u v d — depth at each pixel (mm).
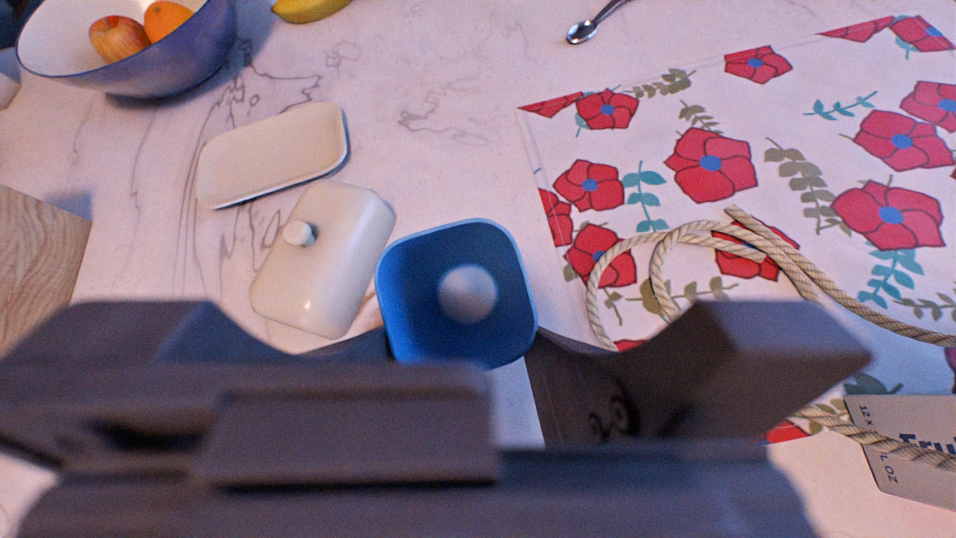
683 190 313
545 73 397
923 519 207
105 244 396
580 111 367
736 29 379
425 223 342
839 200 288
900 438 201
